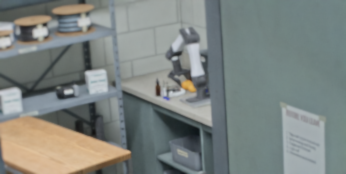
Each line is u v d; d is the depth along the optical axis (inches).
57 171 176.86
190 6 252.55
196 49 224.07
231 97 129.51
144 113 242.28
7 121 211.06
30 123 208.17
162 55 258.32
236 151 131.83
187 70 237.33
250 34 121.74
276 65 118.45
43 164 181.22
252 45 121.97
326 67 109.77
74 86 228.70
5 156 187.49
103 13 244.75
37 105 225.36
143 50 254.54
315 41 110.34
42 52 238.20
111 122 255.27
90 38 224.25
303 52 112.91
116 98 254.00
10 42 215.85
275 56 118.15
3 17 229.59
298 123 117.39
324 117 112.44
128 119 251.31
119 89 232.45
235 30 124.54
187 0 253.14
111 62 250.11
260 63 121.41
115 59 229.51
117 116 255.71
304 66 113.44
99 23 244.91
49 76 241.16
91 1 241.87
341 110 109.33
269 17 117.15
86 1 241.08
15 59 234.58
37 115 242.33
